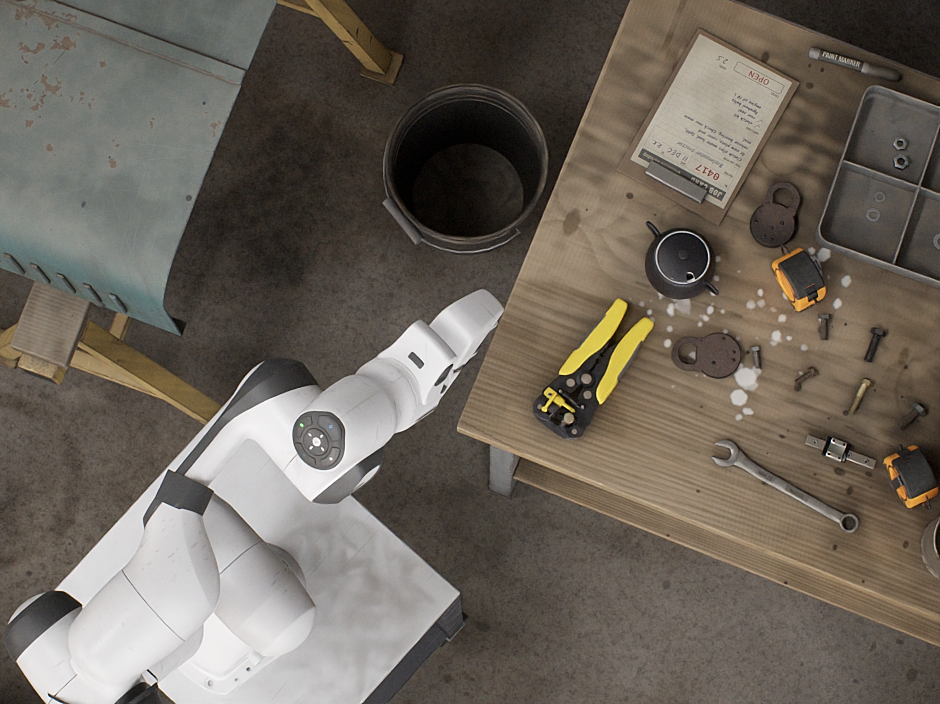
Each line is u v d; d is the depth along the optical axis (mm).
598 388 3404
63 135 3350
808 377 3428
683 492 3400
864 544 3386
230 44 3363
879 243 3456
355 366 4298
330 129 4373
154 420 4284
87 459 4272
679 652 4207
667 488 3402
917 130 3485
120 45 3363
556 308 3447
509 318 3445
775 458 3408
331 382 4293
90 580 3516
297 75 4391
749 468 3399
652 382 3428
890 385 3425
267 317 4314
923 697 4190
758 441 3412
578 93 4382
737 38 3515
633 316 3444
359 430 2737
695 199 3460
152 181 3339
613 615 4219
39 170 3348
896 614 3937
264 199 4352
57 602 2889
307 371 2860
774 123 3488
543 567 4234
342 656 3495
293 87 4387
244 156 4366
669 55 3511
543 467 3982
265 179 4358
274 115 4379
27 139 3352
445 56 4396
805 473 3404
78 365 4060
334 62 4395
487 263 4329
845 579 3378
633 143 3484
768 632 4212
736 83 3498
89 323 3690
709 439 3413
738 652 4206
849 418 3417
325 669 3492
